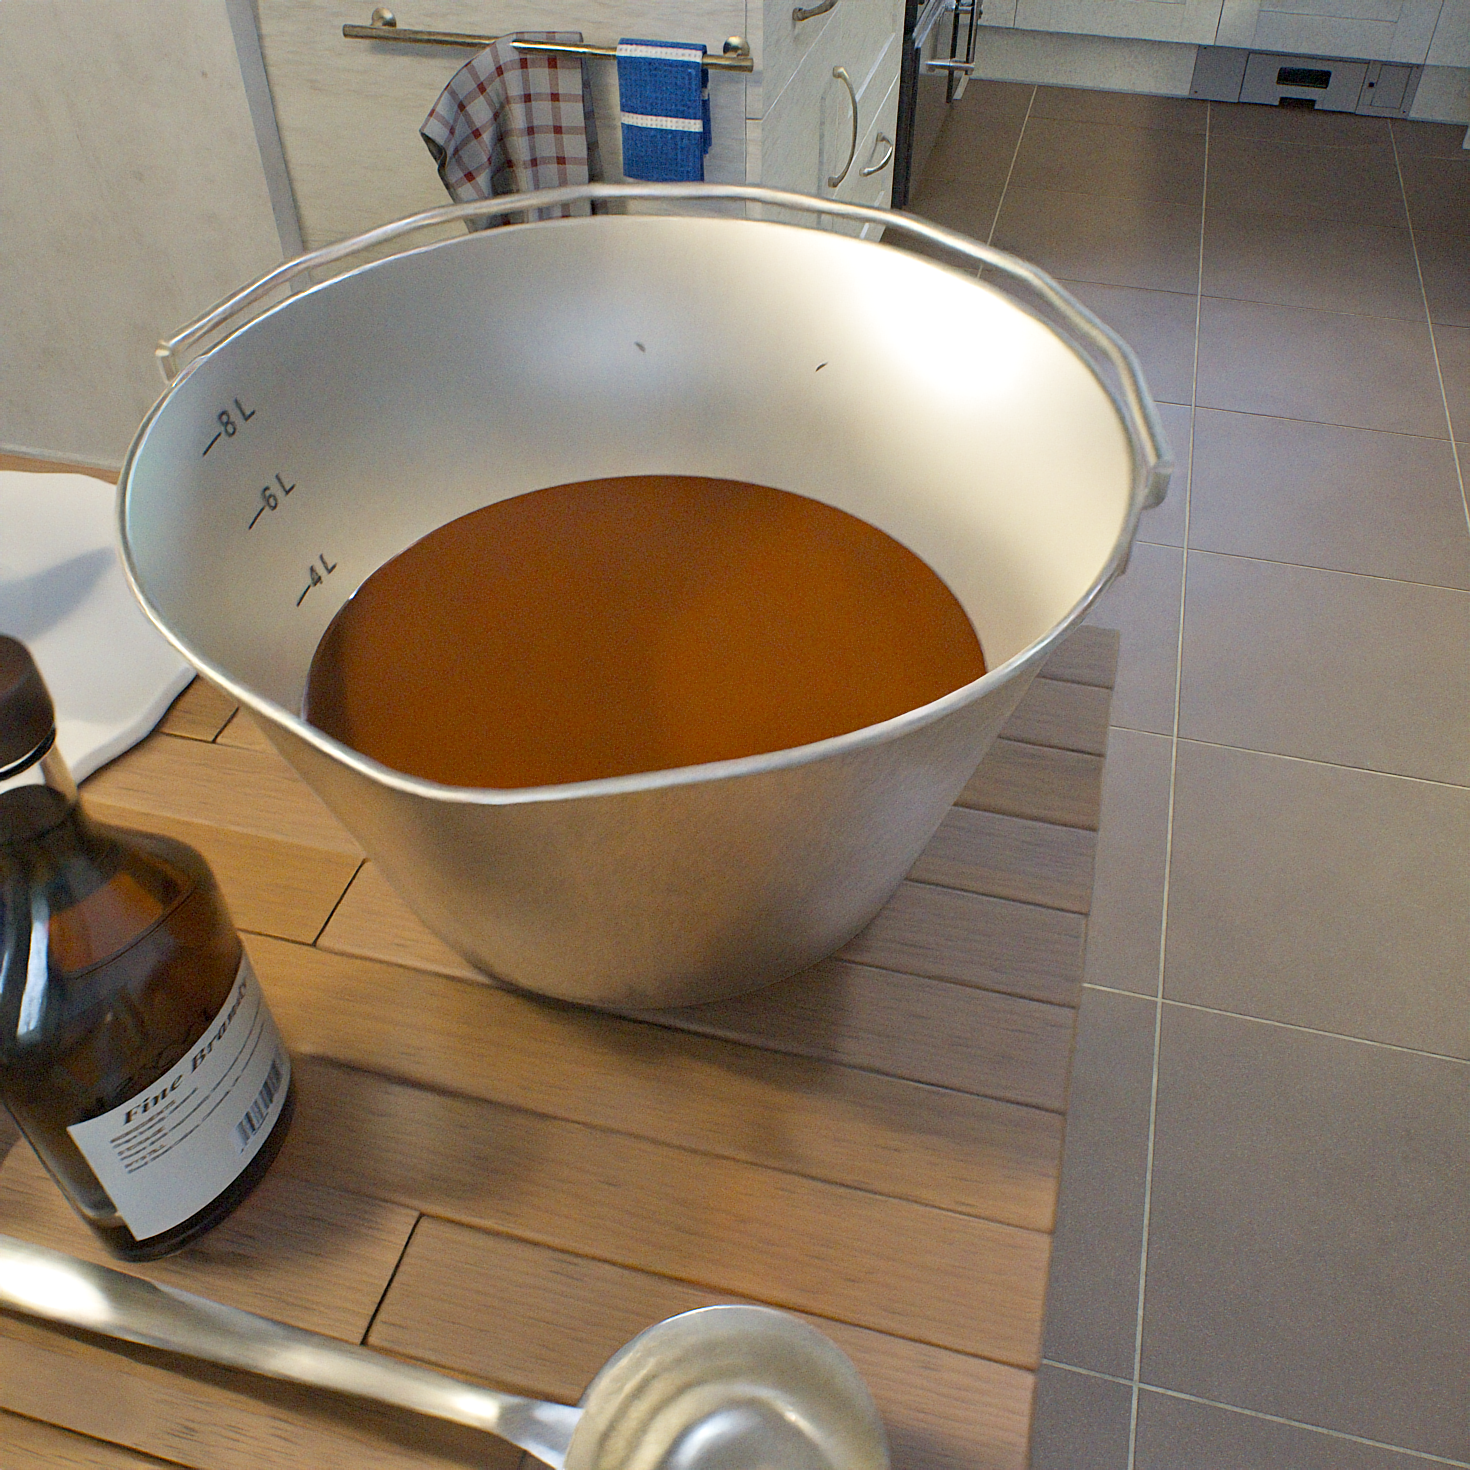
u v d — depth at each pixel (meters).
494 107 1.664
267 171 1.828
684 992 0.474
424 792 0.330
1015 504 0.510
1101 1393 1.306
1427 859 1.779
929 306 0.534
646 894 0.397
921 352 0.542
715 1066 0.497
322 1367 0.386
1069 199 3.229
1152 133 3.518
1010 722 0.624
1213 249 3.041
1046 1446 1.273
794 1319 0.374
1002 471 0.517
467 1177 0.466
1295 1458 1.263
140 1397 0.414
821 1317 0.434
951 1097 0.487
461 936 0.467
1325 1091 1.537
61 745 0.599
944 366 0.535
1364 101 3.580
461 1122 0.481
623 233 0.561
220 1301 0.436
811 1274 0.442
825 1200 0.460
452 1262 0.445
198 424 0.473
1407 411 2.558
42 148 1.883
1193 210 3.186
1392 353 2.713
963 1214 0.459
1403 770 1.894
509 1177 0.466
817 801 0.370
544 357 0.577
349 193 1.868
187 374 0.470
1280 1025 1.602
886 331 0.549
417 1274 0.442
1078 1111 1.522
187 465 0.464
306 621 0.520
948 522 0.547
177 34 1.723
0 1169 0.468
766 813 0.367
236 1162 0.441
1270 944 1.683
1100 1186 1.458
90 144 1.860
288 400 0.514
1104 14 3.565
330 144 1.827
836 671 0.515
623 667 0.517
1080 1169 1.472
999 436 0.518
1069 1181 1.462
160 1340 0.403
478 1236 0.451
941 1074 0.494
